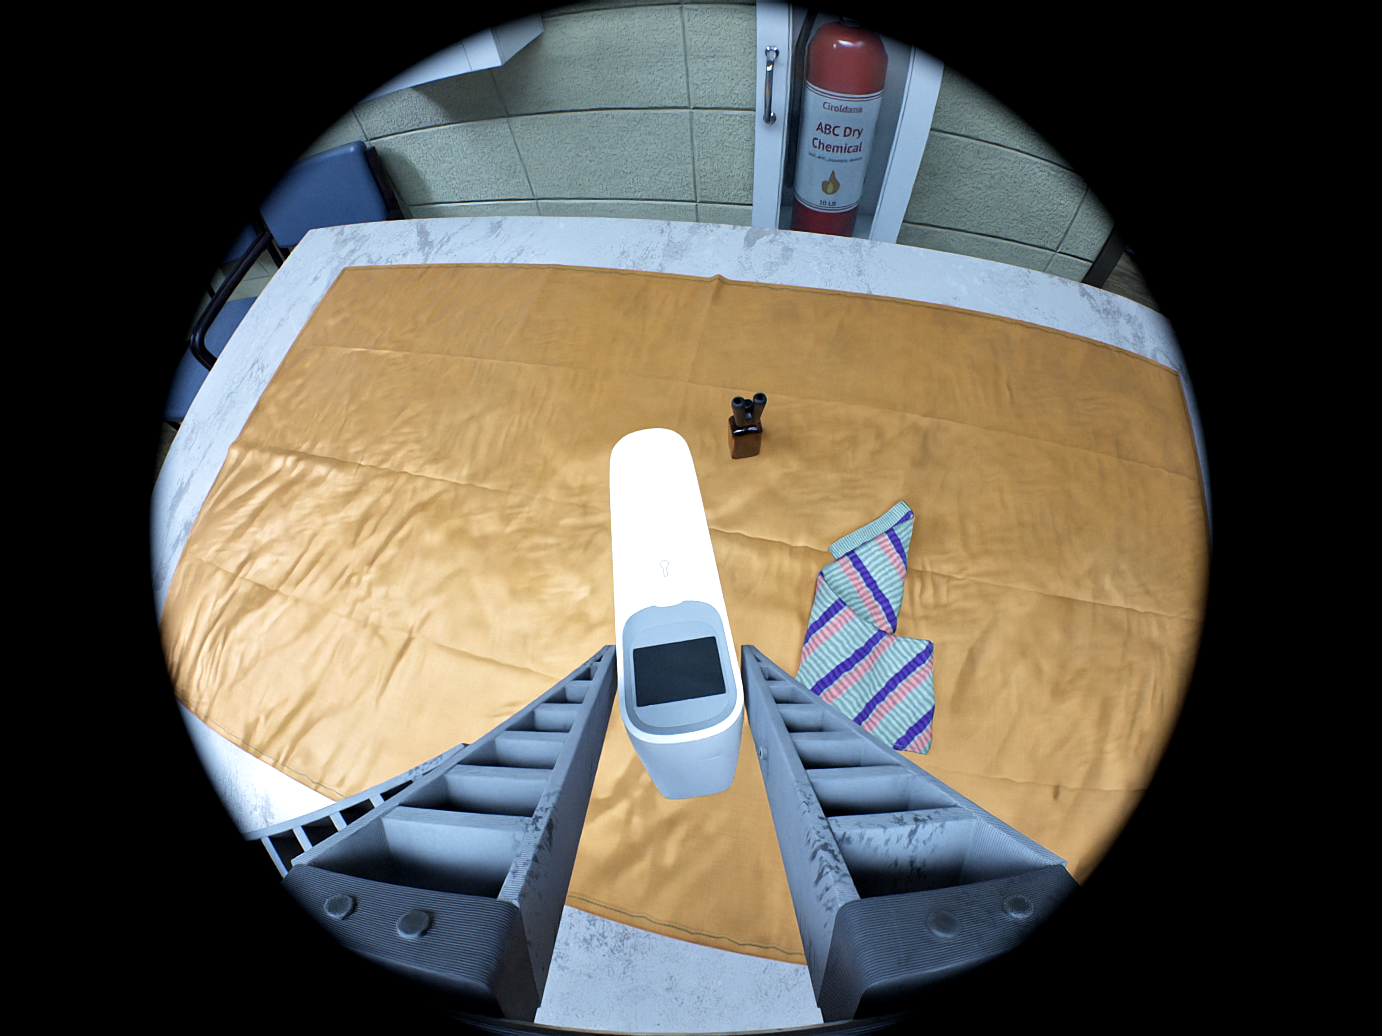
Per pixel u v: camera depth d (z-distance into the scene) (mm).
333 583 488
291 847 122
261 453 567
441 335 613
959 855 70
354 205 1017
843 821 71
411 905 52
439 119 885
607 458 515
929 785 79
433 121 890
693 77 752
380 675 446
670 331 575
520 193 1050
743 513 476
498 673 437
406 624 463
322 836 125
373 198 997
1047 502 451
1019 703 385
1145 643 388
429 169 1012
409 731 423
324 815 121
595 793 391
